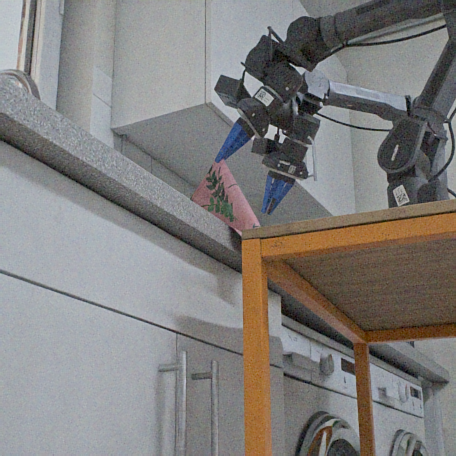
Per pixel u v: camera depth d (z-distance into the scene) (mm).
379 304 1411
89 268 907
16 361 769
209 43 1998
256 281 1014
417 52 3122
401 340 1609
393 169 1097
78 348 864
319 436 1514
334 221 995
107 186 936
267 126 1342
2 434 736
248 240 1038
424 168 1122
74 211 898
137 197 972
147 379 984
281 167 1448
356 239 976
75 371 853
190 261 1142
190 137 2132
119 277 962
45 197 853
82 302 884
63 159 859
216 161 1309
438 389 2672
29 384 782
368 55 3231
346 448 1671
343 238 984
